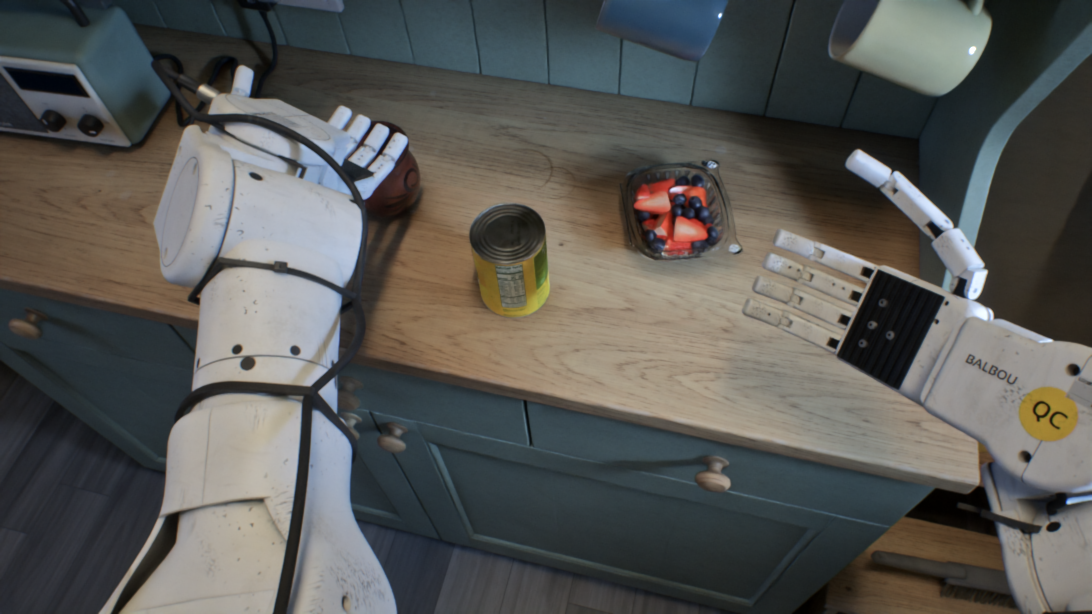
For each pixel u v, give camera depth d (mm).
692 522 1073
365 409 990
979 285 527
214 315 418
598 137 968
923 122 926
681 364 793
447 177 939
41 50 861
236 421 381
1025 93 652
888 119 935
